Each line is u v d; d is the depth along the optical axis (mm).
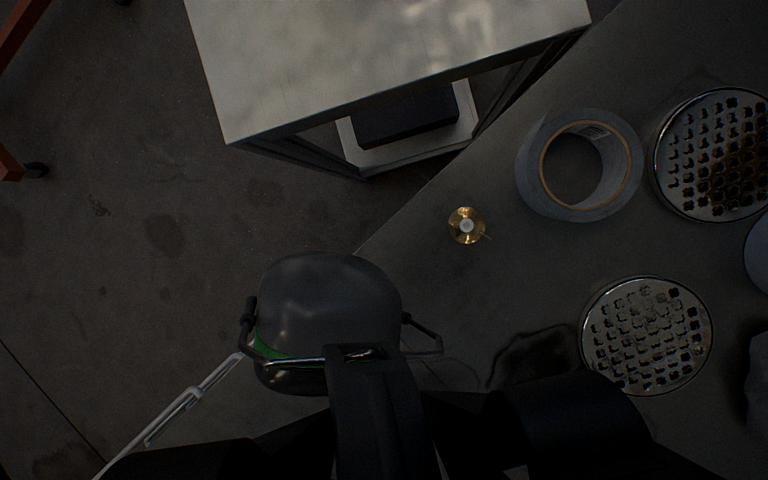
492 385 385
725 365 352
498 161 361
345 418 97
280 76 414
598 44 338
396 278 386
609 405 52
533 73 491
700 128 333
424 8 387
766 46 319
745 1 318
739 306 345
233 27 416
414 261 382
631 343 360
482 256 372
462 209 365
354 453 90
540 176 314
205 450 51
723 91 318
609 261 357
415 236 379
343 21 399
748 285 342
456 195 369
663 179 331
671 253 348
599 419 50
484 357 383
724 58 325
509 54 391
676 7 326
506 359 379
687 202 341
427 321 386
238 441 53
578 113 305
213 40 420
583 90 344
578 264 361
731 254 342
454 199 370
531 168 315
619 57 337
